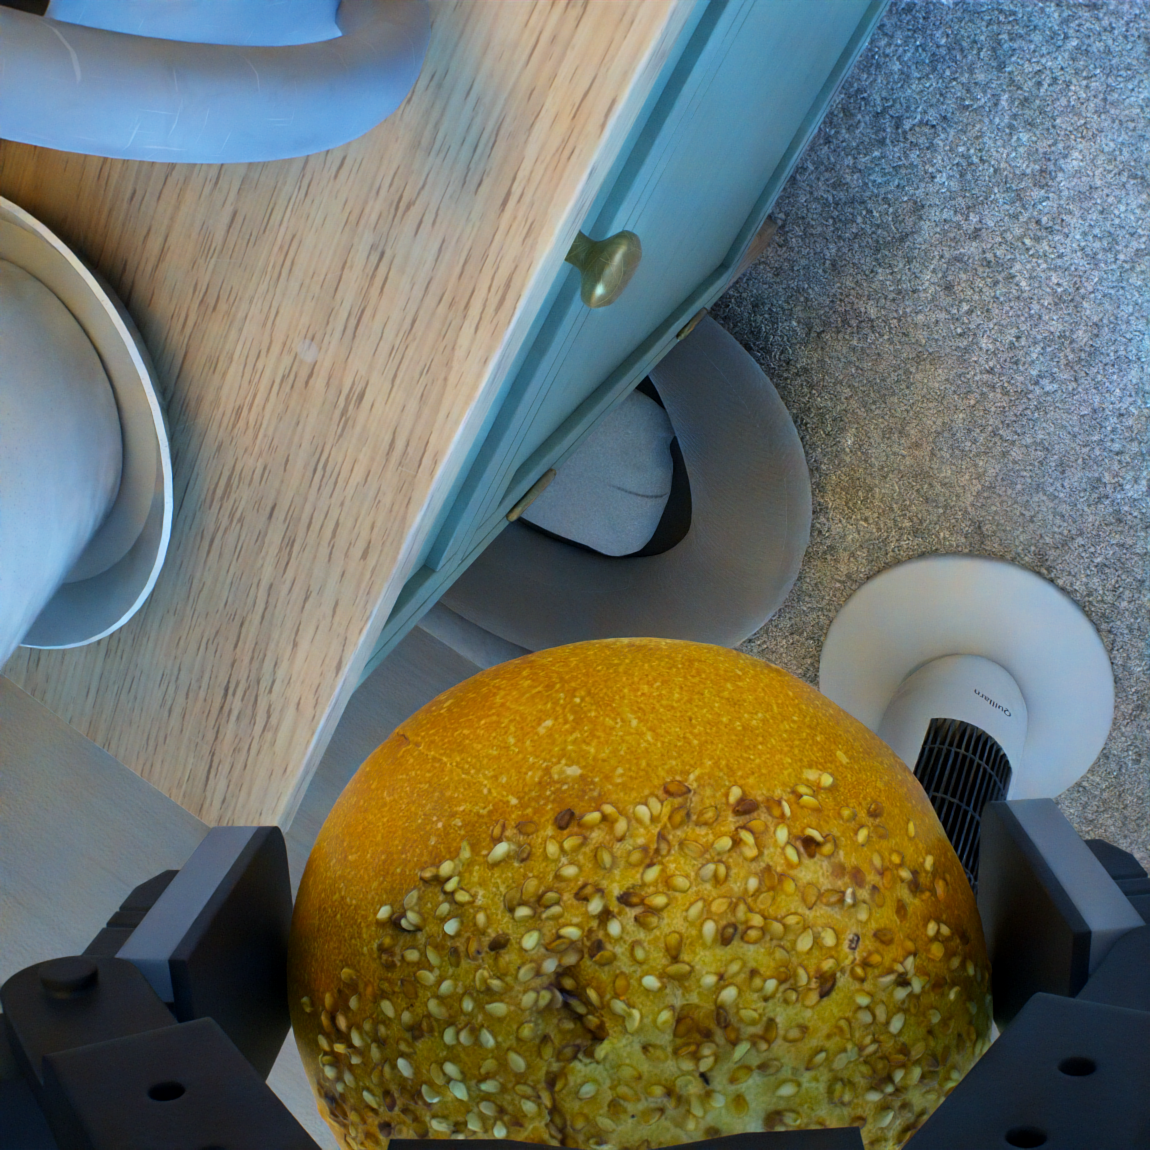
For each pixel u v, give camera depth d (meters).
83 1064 0.092
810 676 1.431
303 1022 0.147
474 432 0.491
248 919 0.143
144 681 0.582
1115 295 1.153
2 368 0.449
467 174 0.429
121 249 0.487
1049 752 1.338
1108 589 1.275
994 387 1.230
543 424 0.779
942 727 1.199
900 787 0.145
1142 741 1.331
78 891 1.081
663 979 0.130
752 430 1.227
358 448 0.490
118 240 0.486
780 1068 0.130
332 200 0.449
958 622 1.308
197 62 0.283
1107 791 1.370
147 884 0.150
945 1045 0.137
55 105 0.272
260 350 0.486
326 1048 0.143
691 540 1.301
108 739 0.608
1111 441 1.212
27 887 1.062
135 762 0.608
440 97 0.420
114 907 1.086
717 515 1.256
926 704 1.238
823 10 0.788
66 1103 0.089
